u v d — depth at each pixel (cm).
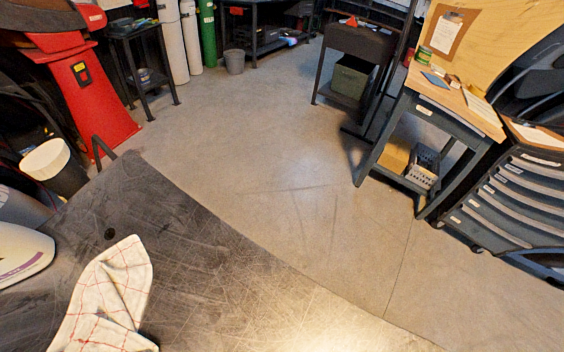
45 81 121.5
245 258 30.9
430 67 105.4
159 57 213.1
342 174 162.0
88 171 146.3
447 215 115.1
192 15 196.5
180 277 28.1
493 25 76.8
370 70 210.5
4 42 87.6
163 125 186.8
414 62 104.1
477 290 101.2
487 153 85.6
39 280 23.6
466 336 85.0
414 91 88.9
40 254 23.6
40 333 20.1
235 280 28.7
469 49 87.4
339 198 147.4
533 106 254.2
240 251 31.5
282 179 155.0
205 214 35.1
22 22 85.1
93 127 140.2
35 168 38.0
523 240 86.4
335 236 128.7
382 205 145.5
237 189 146.8
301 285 28.8
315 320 25.7
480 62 87.6
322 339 24.0
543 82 215.9
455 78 91.3
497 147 76.8
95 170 147.6
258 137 182.7
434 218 131.0
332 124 202.6
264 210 137.7
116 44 159.2
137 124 183.3
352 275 113.2
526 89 228.2
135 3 140.6
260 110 209.2
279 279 29.2
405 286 108.2
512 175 71.9
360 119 201.1
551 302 100.0
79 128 131.4
